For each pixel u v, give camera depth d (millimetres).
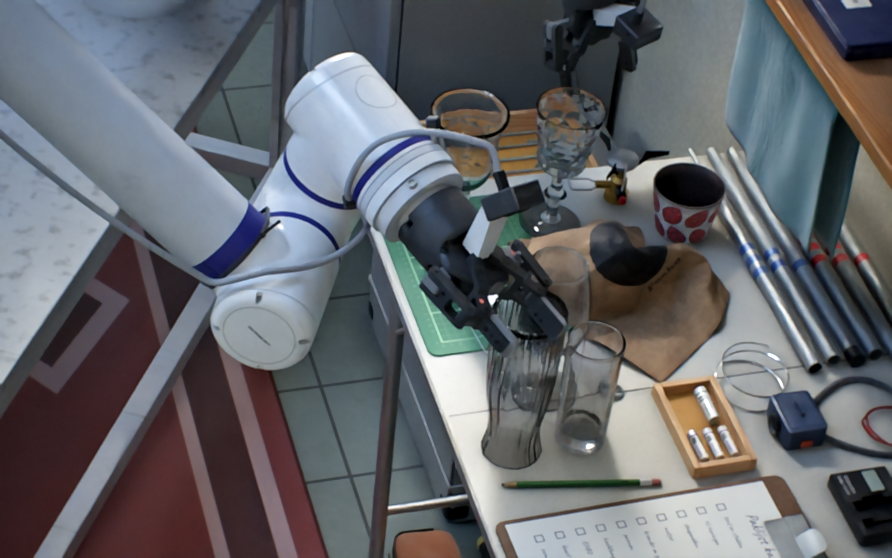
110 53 3011
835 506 2317
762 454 2367
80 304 3483
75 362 3381
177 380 3370
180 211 1968
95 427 3278
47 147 2841
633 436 2372
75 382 3348
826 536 2282
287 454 3269
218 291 2015
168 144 1963
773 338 2514
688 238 2614
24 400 3309
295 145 2079
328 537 3156
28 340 2562
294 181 2084
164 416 3308
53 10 3078
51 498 3162
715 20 3080
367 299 3558
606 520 2266
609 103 3503
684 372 2457
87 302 3488
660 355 2460
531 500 2286
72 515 2956
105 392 3337
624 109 3491
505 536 2239
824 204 2444
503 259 2022
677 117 3269
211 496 3191
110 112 1930
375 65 3396
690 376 2453
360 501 3216
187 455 3250
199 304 3301
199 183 1975
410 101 3386
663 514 2280
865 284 2602
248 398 3353
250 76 3999
